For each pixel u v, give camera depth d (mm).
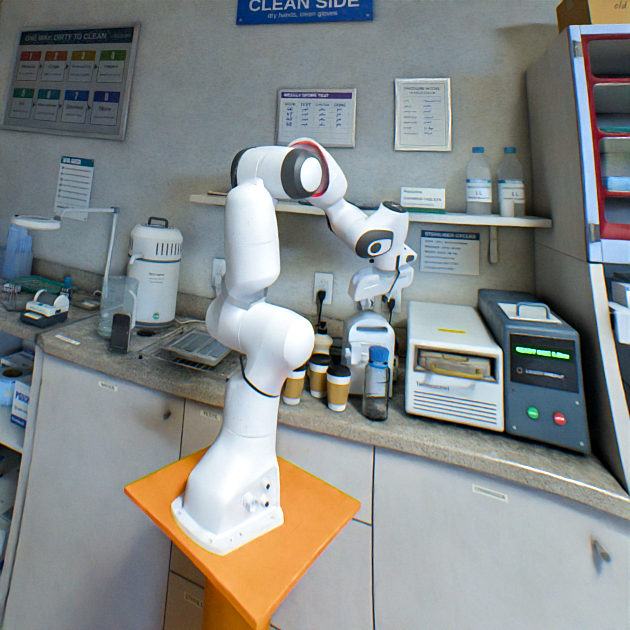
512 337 1024
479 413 1002
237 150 2017
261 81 2074
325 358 1206
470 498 910
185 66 2234
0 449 1872
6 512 1424
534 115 1553
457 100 1754
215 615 713
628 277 1112
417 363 1117
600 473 878
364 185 1786
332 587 946
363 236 1130
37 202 2305
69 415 1291
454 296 1547
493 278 1519
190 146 2101
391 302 1588
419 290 1596
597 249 1018
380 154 1801
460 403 1022
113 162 2217
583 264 1051
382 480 976
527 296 1332
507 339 1029
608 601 806
